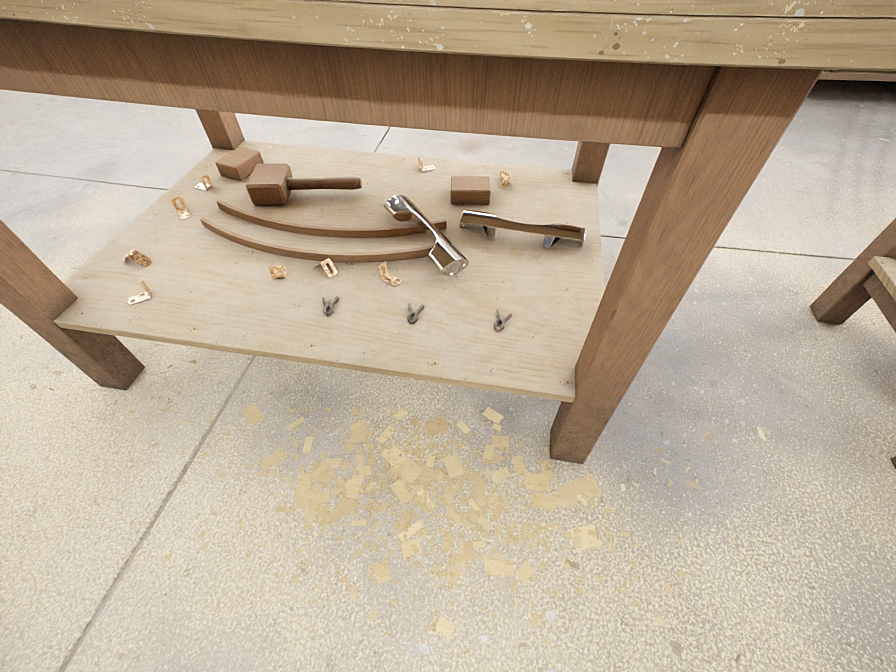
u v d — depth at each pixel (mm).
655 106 364
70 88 450
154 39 397
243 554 773
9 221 1423
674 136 379
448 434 923
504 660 675
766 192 1528
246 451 900
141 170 1638
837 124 1858
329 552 774
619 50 298
